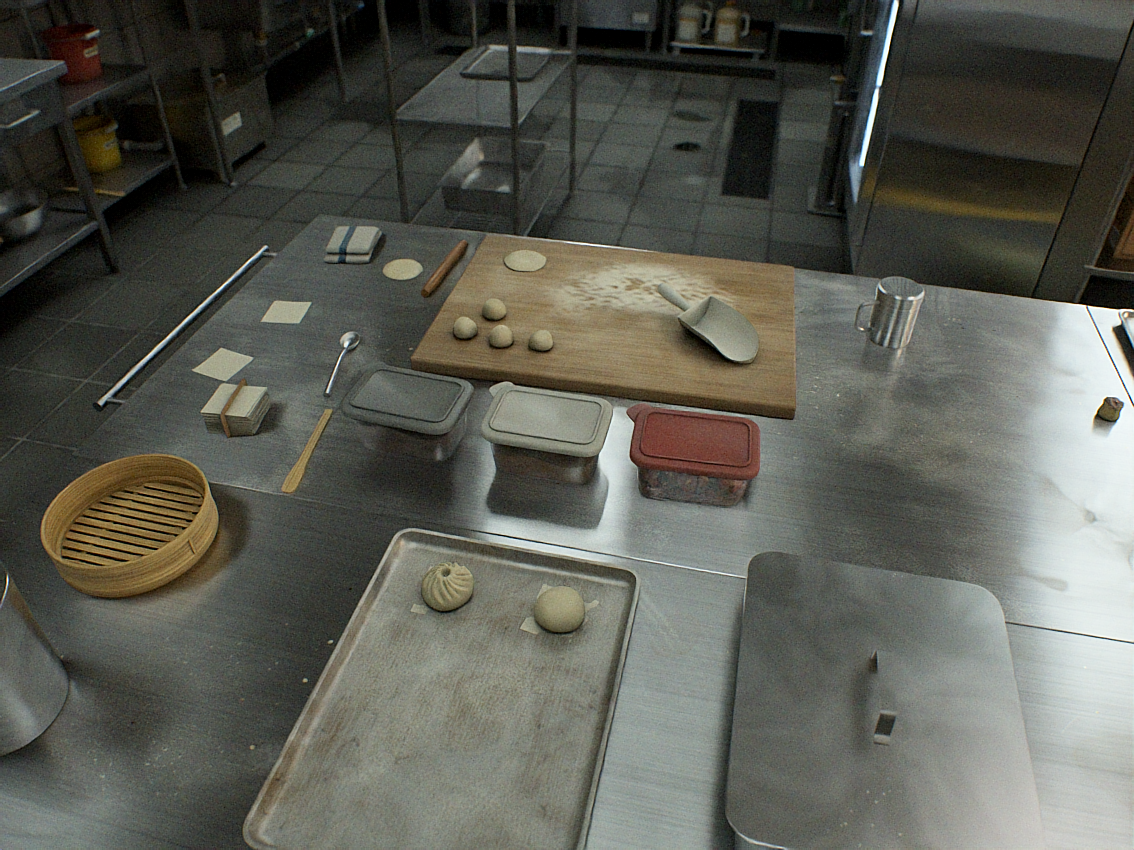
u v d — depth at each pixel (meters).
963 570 1.021
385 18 2.578
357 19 6.048
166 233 3.455
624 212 3.621
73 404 2.551
